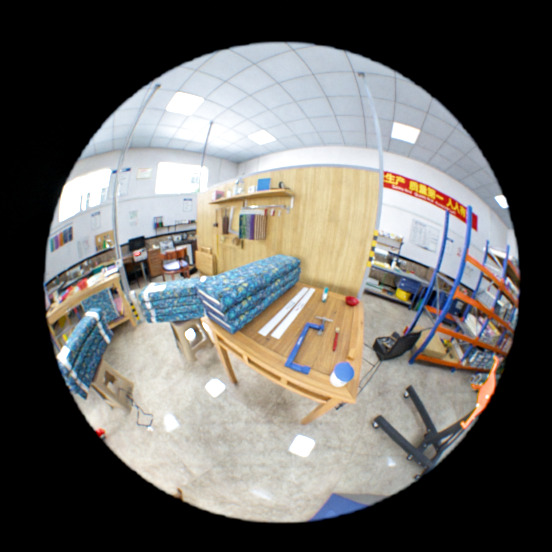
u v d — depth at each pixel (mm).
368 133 1364
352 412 713
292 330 646
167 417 449
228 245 1977
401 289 2411
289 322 698
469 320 589
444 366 736
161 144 1349
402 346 1022
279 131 2052
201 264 2543
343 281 1289
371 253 1058
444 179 982
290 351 526
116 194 517
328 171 986
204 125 1364
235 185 1455
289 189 1228
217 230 2025
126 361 665
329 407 422
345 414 709
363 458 274
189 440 360
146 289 813
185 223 3278
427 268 2186
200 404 691
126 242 1916
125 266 2008
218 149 2712
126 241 1908
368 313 2133
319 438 541
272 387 983
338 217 1116
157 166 1777
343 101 693
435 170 1059
